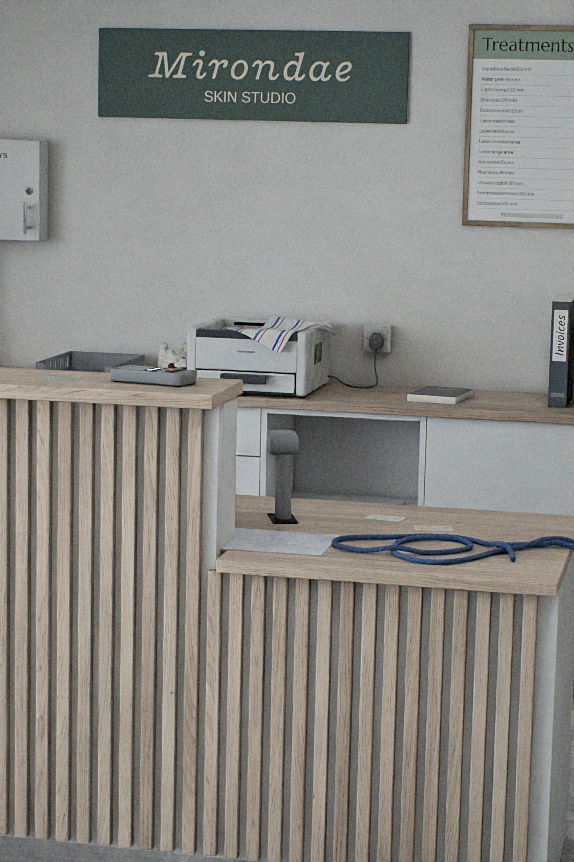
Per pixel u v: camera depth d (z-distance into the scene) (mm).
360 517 4536
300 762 4123
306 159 6336
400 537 4302
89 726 4212
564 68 6114
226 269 6441
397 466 6391
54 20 6446
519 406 5963
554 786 4188
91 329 6566
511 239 6235
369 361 6384
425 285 6312
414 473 6382
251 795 4156
